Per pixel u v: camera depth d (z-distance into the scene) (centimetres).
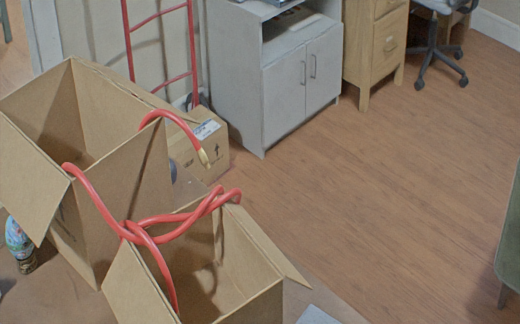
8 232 99.5
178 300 99.4
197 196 119.9
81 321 96.7
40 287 102.4
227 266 102.3
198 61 295.2
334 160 277.0
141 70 269.8
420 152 279.4
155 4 262.5
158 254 89.5
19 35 399.5
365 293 216.8
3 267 106.1
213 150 260.8
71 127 126.0
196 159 254.3
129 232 90.4
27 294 101.1
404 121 299.2
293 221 247.4
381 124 297.8
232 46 265.6
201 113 268.2
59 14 227.1
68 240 101.9
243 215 99.5
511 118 299.5
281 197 258.9
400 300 213.2
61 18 228.4
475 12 375.2
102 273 100.8
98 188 94.2
